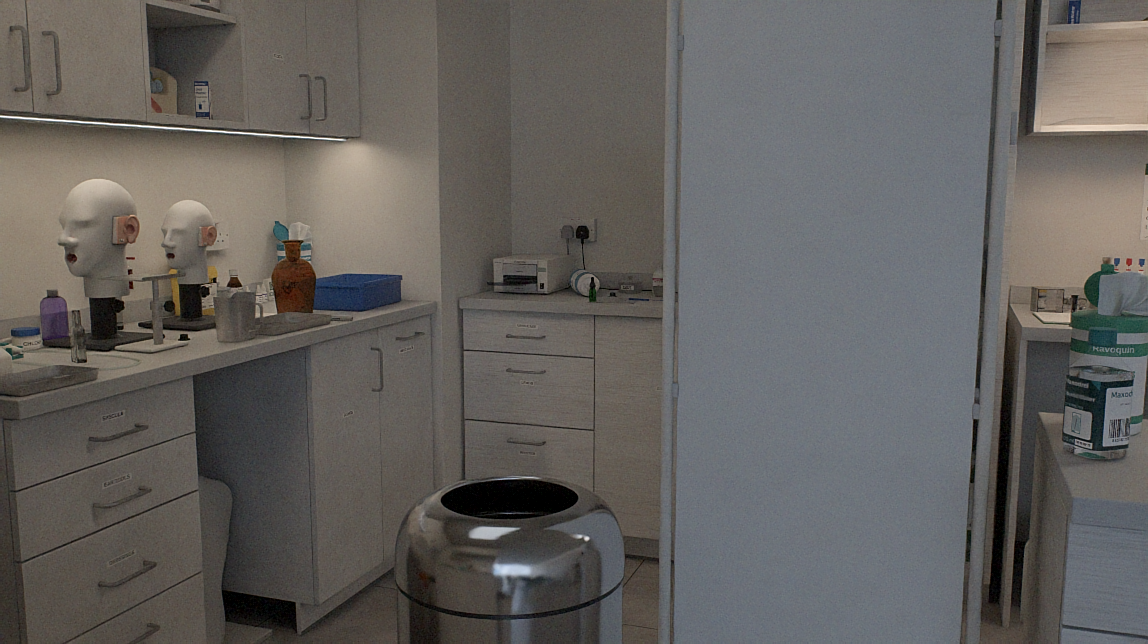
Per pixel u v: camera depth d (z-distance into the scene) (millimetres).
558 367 3485
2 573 1960
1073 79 3248
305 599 2924
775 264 1691
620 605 1580
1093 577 1347
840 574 1722
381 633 2961
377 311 3179
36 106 2226
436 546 1476
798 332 1693
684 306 1753
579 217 3893
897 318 1636
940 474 1645
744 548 1774
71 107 2315
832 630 1740
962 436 1626
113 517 2155
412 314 3292
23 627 1962
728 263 1717
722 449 1764
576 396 3476
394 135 3435
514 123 3933
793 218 1671
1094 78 3227
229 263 3346
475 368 3593
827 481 1709
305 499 2878
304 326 2790
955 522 1647
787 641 1769
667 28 1695
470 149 3614
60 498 2021
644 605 3158
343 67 3349
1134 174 3240
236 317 2563
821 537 1725
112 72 2424
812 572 1738
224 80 2895
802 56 1633
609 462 3467
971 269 1589
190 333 2718
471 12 3568
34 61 2216
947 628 1674
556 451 3529
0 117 2379
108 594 2152
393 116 3427
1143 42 3169
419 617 1498
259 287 3362
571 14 3799
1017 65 2906
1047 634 1502
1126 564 1331
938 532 1658
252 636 2900
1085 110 3248
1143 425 1701
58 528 2020
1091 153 3274
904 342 1637
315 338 2783
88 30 2350
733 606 1795
